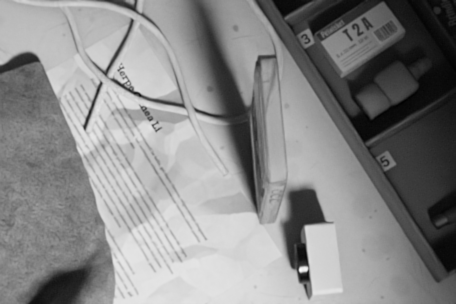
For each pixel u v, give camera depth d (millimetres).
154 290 871
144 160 893
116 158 893
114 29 916
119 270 874
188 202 886
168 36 915
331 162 894
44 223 873
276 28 907
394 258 878
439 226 868
